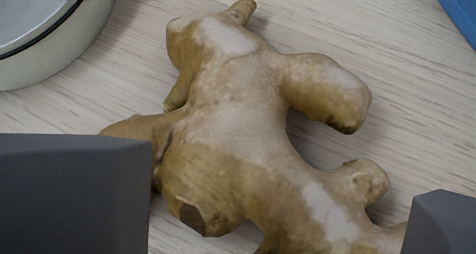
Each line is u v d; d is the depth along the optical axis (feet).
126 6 0.752
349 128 0.551
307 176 0.519
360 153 0.625
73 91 0.697
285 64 0.575
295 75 0.569
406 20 0.703
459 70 0.663
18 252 0.183
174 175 0.525
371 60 0.680
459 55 0.672
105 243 0.238
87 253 0.226
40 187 0.191
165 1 0.750
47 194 0.196
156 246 0.597
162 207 0.617
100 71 0.707
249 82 0.549
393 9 0.712
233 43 0.578
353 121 0.545
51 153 0.194
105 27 0.739
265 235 0.529
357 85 0.550
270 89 0.557
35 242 0.193
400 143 0.626
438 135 0.626
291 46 0.698
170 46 0.634
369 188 0.527
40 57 0.664
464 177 0.599
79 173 0.212
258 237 0.592
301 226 0.491
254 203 0.521
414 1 0.716
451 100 0.645
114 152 0.233
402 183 0.604
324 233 0.481
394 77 0.666
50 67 0.693
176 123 0.570
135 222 0.290
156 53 0.712
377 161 0.619
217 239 0.595
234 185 0.516
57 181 0.200
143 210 0.311
